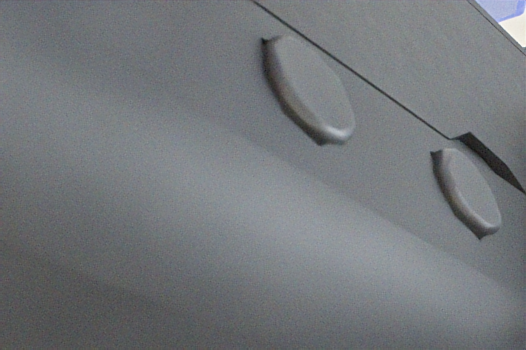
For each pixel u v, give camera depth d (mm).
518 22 418
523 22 420
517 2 380
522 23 420
